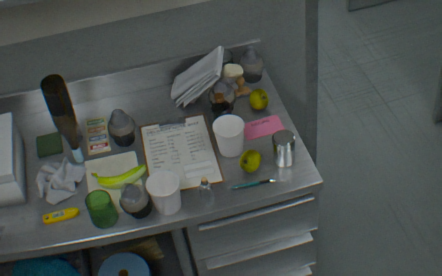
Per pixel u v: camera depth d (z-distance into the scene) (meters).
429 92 3.198
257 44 2.120
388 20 3.808
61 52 1.932
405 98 3.177
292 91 2.321
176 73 2.082
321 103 3.204
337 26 3.794
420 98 3.164
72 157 1.810
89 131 1.905
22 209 1.624
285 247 1.790
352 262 2.330
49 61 1.936
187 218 1.594
